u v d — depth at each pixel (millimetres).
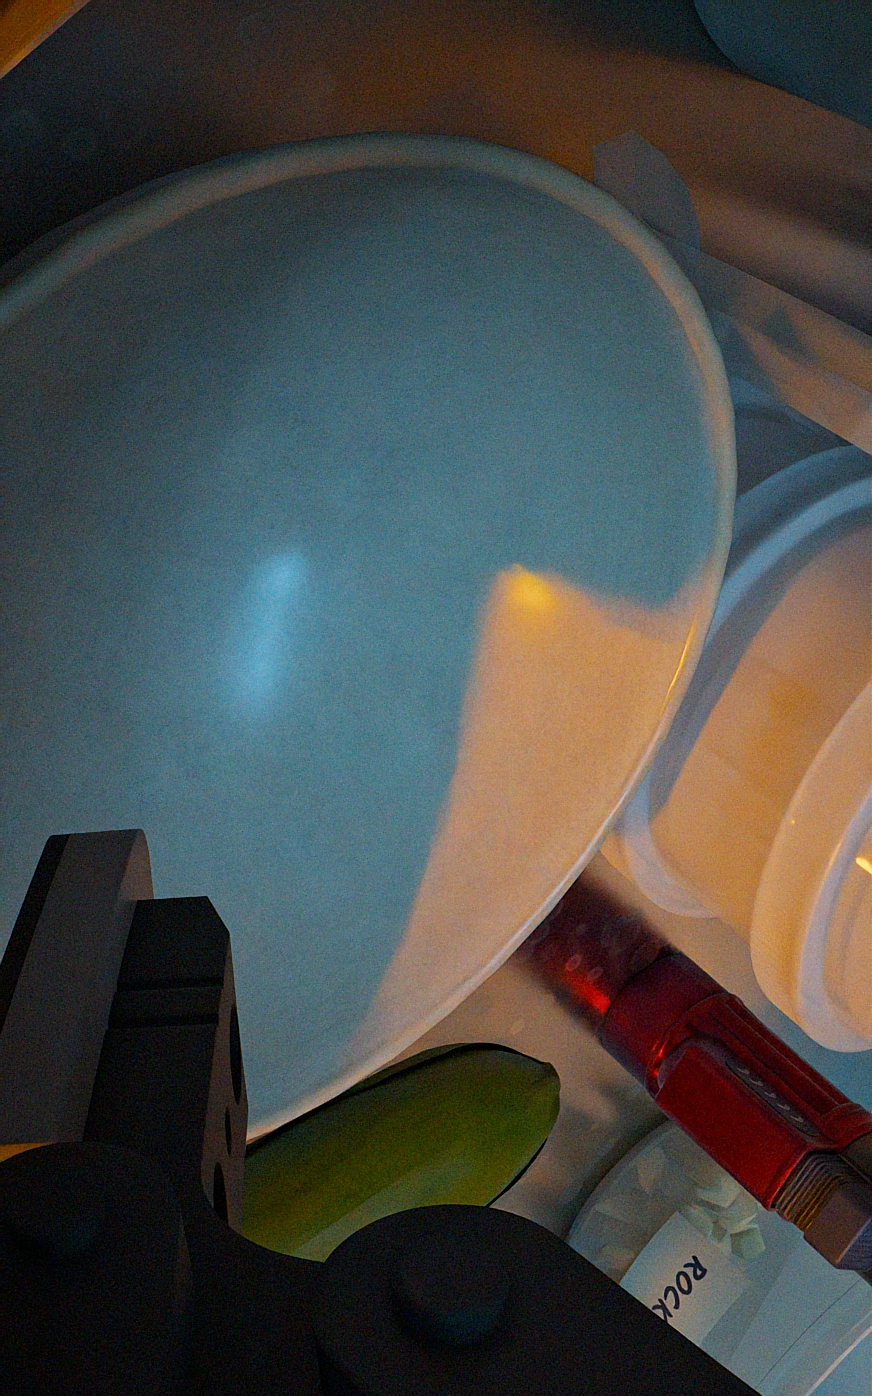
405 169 118
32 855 177
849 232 245
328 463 184
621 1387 59
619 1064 384
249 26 138
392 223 142
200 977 86
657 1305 397
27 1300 56
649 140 198
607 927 340
